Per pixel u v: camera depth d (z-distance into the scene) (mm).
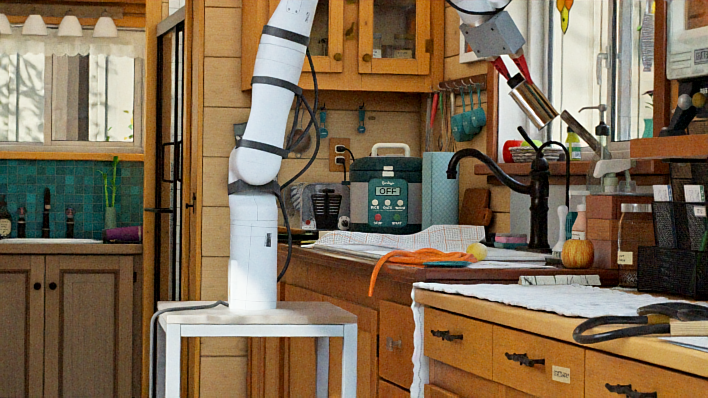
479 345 3376
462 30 3774
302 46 3474
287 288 5367
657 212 3758
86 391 7541
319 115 6132
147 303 7520
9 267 7463
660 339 2577
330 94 6139
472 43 3779
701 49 2979
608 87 4735
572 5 4844
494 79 5338
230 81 6061
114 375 7577
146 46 7525
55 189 7950
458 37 5765
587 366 2813
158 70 7501
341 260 4512
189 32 6415
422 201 5446
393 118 6191
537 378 3047
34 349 7489
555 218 4825
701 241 3484
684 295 3662
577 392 2856
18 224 7853
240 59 6068
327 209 5840
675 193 3779
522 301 3196
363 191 5569
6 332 7464
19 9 7890
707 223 3527
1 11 7780
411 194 5545
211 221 6051
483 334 3352
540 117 3754
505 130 5341
